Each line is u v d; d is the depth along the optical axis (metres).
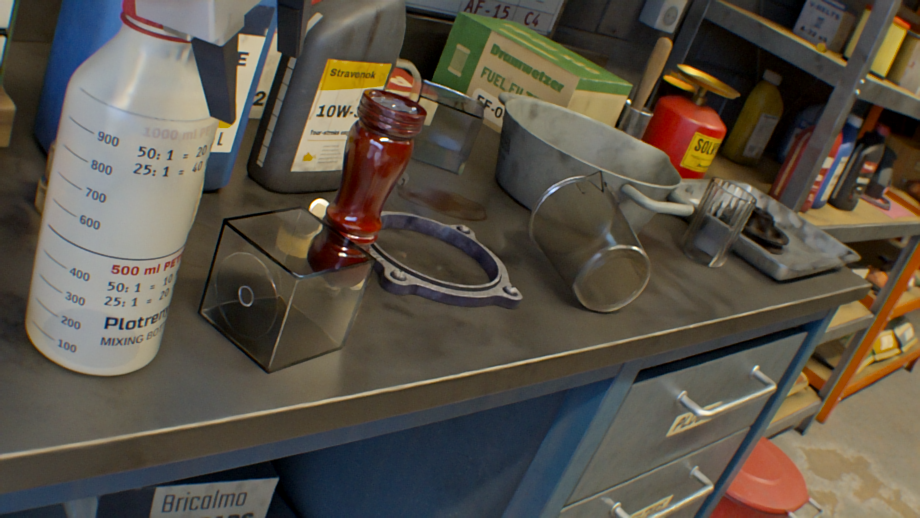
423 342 0.715
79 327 0.503
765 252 1.188
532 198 1.065
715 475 1.492
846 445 2.950
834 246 1.418
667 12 1.732
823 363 3.149
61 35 0.706
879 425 3.210
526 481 1.043
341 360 0.649
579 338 0.824
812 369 3.057
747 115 2.074
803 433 2.890
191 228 0.735
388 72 0.873
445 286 0.789
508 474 1.144
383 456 1.305
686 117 1.426
